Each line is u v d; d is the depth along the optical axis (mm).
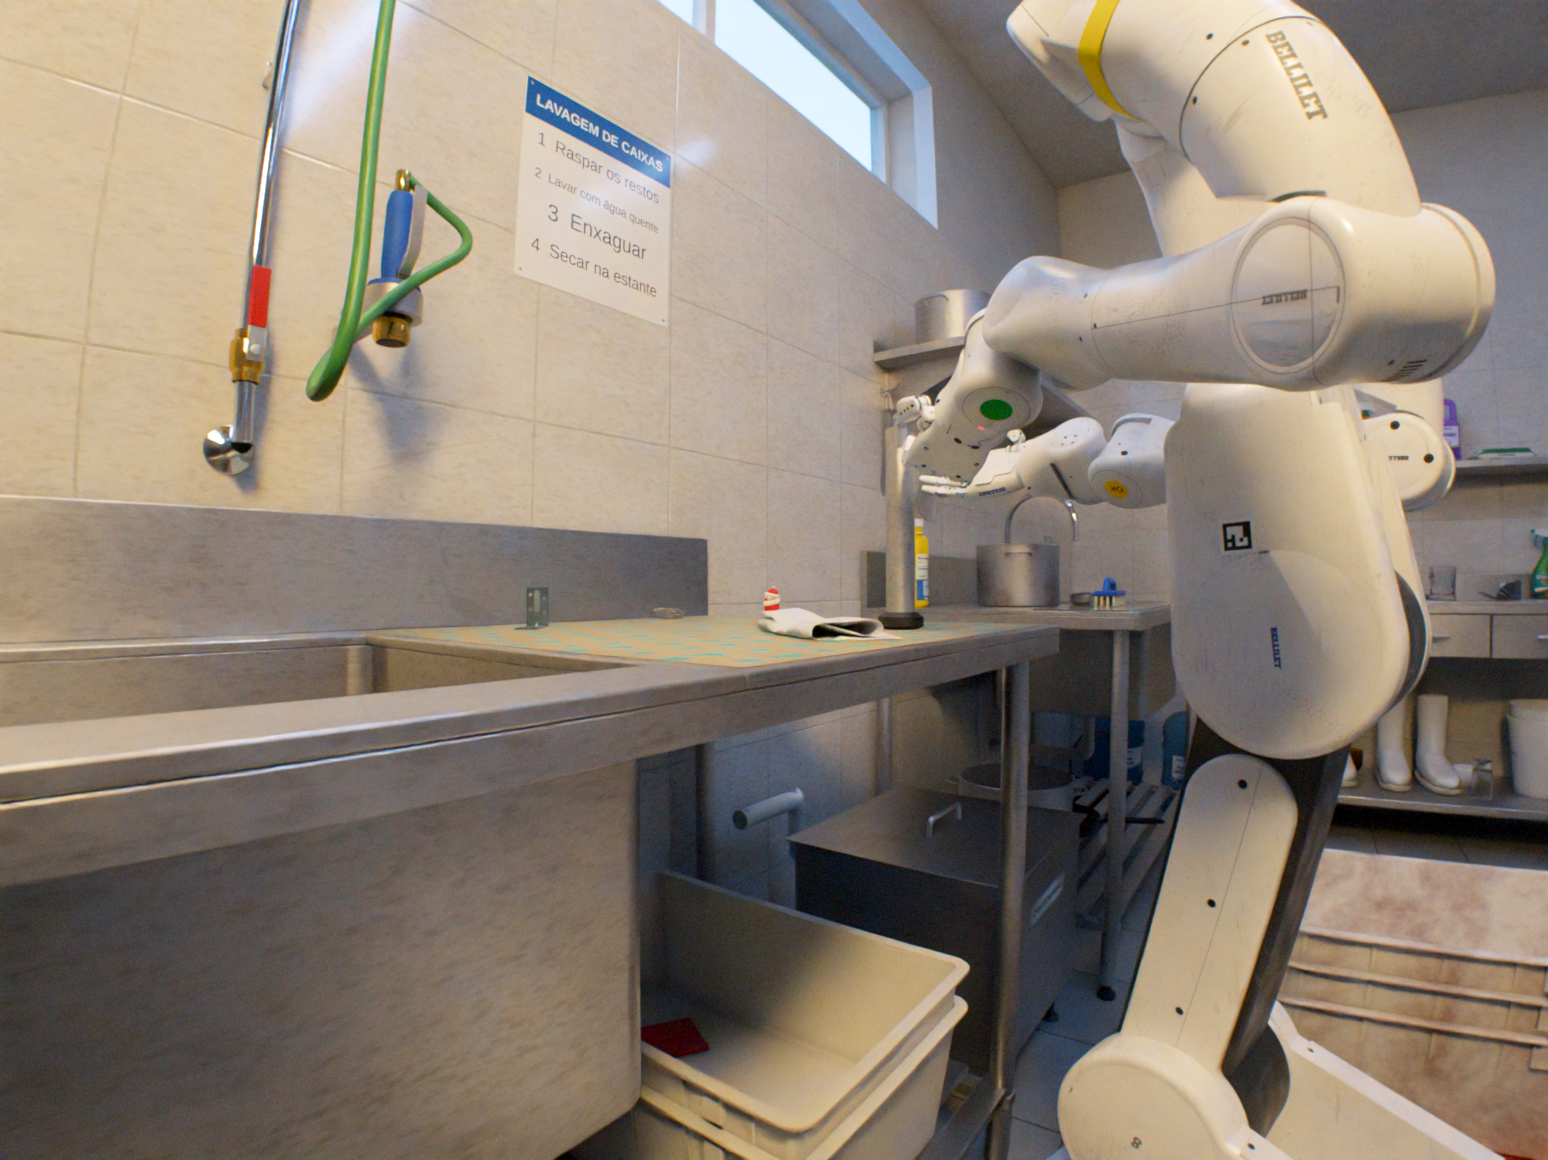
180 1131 282
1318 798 495
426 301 1001
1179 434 525
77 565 661
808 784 1755
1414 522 2687
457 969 407
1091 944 1854
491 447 1092
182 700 675
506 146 1095
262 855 324
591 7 1218
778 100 1678
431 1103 388
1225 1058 522
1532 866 2037
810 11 2037
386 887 375
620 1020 508
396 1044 374
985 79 2741
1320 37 293
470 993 413
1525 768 2180
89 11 633
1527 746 2169
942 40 2485
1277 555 473
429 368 1008
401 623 960
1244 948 509
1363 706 430
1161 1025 554
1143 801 3131
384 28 561
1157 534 3317
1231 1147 474
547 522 1174
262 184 757
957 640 766
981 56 2603
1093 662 2194
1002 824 1033
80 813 205
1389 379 312
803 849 1413
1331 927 1195
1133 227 3354
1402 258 268
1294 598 464
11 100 588
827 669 562
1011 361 617
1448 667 2608
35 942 245
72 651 597
